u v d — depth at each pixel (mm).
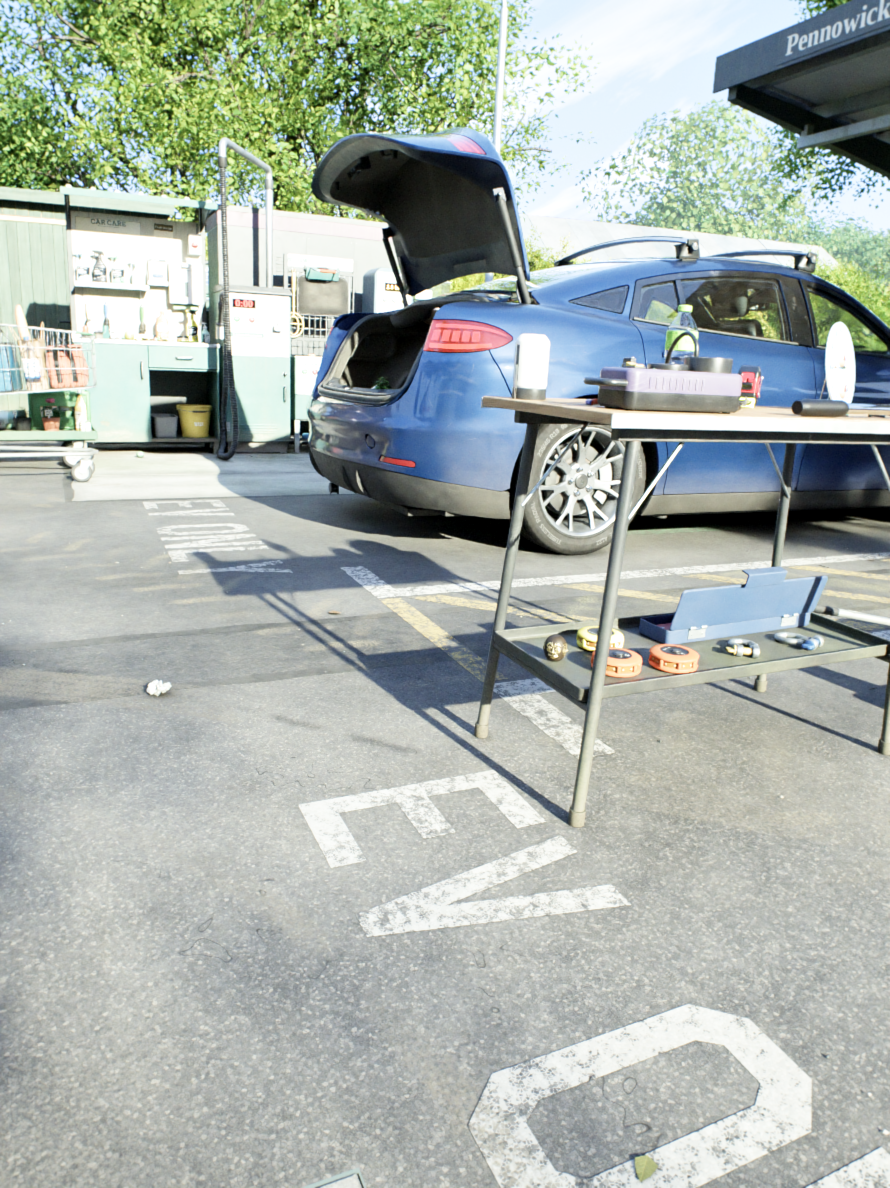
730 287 4253
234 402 6201
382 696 2078
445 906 1284
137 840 1415
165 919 1221
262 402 6812
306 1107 922
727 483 4007
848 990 1139
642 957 1192
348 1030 1035
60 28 15171
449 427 3363
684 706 2107
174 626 2521
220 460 6382
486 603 2922
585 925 1257
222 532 3851
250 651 2344
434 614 2770
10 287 7912
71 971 1106
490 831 1501
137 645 2345
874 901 1342
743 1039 1046
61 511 4165
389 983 1119
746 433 1482
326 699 2043
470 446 3387
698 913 1296
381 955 1172
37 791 1552
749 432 1485
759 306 4847
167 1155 854
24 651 2254
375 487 3660
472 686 2171
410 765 1732
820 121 5928
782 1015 1090
